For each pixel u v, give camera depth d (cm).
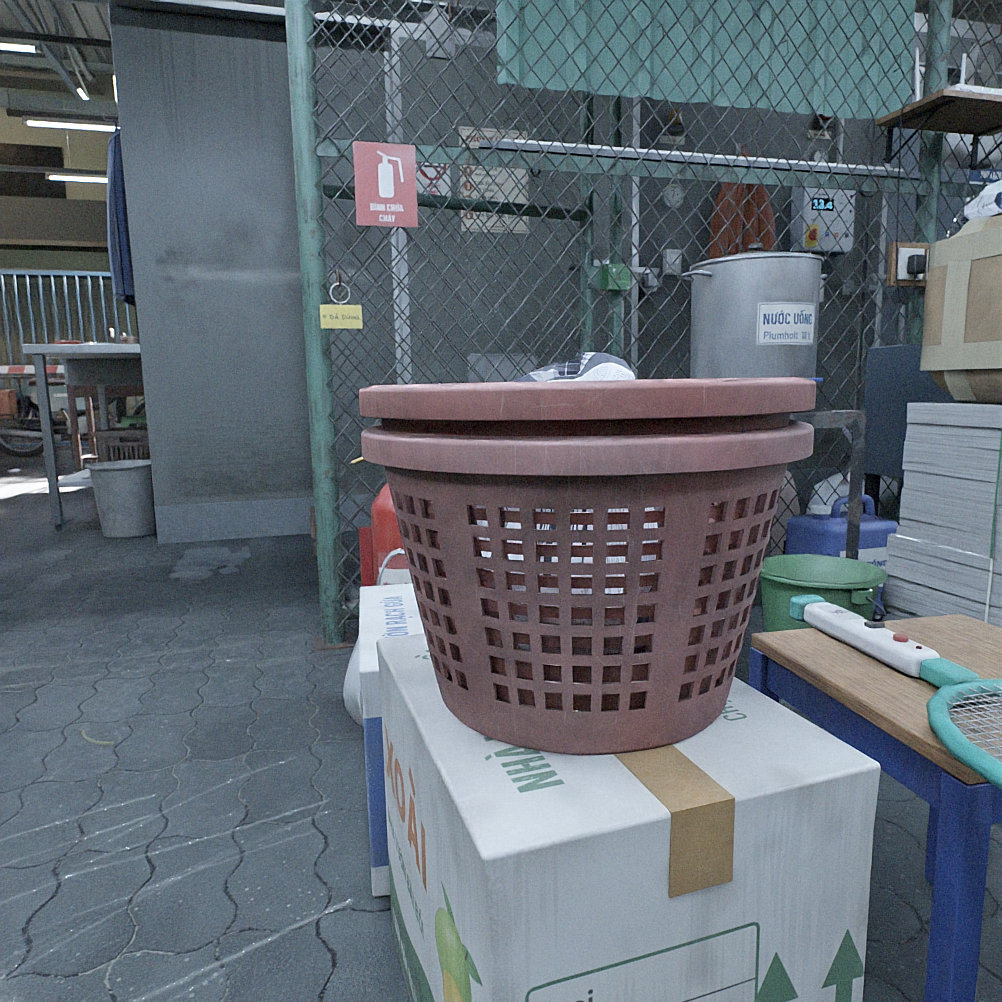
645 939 47.3
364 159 164.6
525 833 44.6
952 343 138.4
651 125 338.0
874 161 370.3
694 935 48.6
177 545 301.6
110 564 270.5
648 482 46.5
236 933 85.6
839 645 77.9
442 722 59.5
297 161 163.2
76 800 114.2
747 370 161.9
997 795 55.0
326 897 91.4
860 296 382.3
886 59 200.5
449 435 48.4
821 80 194.7
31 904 91.1
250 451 310.2
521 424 46.6
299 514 319.1
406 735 65.4
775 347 160.1
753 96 190.7
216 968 80.5
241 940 84.5
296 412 313.0
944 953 56.4
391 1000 75.8
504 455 45.5
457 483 49.5
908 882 92.1
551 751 54.3
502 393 44.9
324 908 89.5
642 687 51.8
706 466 45.4
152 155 284.6
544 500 47.2
